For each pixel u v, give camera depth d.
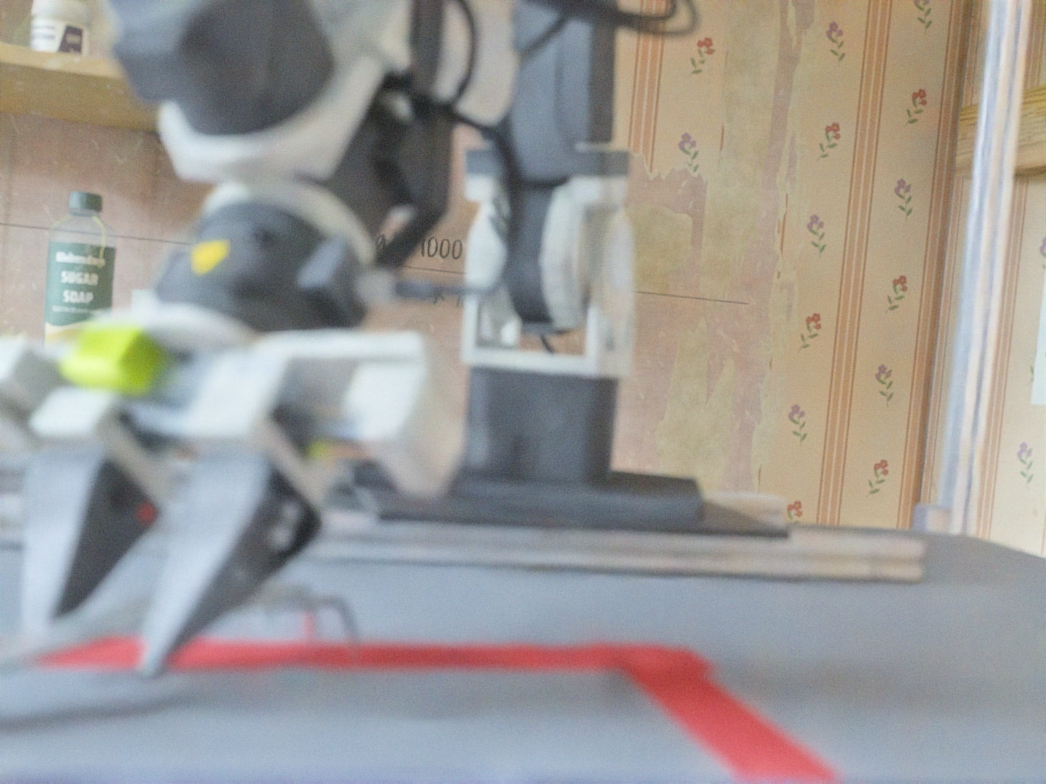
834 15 1.532
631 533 0.526
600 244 0.571
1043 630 0.491
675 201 1.487
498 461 0.582
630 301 0.615
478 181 0.581
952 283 1.590
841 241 1.558
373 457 1.398
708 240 1.504
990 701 0.372
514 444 0.584
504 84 0.430
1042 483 1.393
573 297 0.570
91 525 0.325
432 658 0.363
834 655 0.414
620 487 0.585
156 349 0.334
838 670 0.394
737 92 1.501
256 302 0.333
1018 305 1.457
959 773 0.300
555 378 0.577
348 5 0.383
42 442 1.289
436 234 1.401
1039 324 1.418
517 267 0.572
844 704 0.354
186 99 0.317
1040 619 0.514
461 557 0.522
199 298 0.330
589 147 0.563
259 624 0.387
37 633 0.300
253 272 0.337
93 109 1.181
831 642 0.434
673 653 0.396
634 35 1.453
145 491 0.344
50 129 1.269
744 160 1.511
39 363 0.359
